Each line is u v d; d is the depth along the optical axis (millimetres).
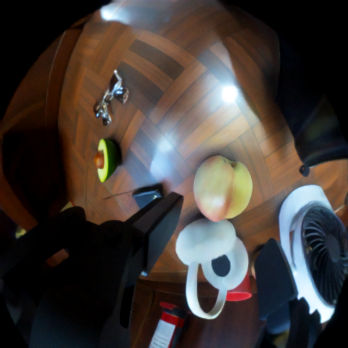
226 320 266
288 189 118
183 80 101
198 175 129
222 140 136
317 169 55
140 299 739
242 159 138
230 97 94
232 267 194
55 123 189
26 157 116
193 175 189
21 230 136
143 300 706
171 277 565
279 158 104
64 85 103
